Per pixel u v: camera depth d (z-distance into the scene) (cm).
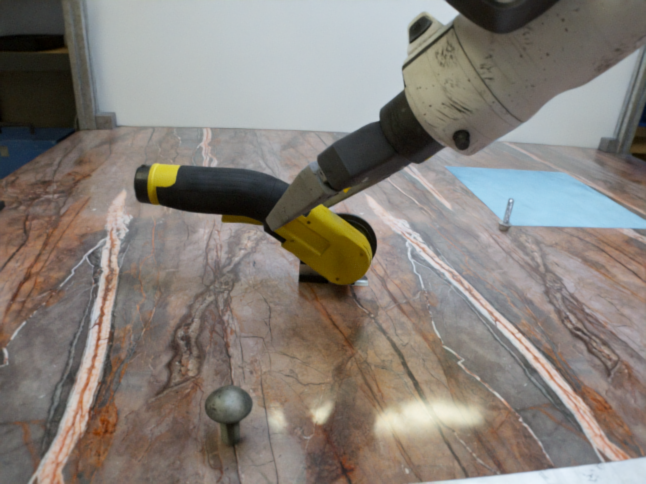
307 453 30.4
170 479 27.7
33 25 175.9
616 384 37.9
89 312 42.5
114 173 77.9
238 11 99.4
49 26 176.7
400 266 54.8
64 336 39.1
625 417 34.4
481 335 43.5
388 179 83.9
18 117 192.4
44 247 53.0
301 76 107.8
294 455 30.2
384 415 33.9
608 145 120.3
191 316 43.3
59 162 81.7
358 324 44.0
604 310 48.6
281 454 30.2
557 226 69.6
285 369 37.8
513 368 39.4
